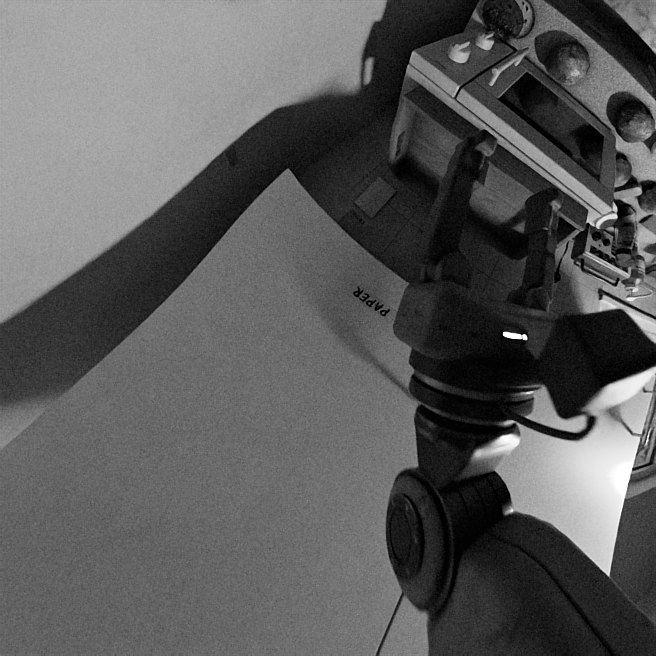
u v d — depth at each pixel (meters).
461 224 0.115
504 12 0.453
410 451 0.099
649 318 0.806
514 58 0.402
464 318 0.075
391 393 0.157
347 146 0.605
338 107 0.493
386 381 0.166
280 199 0.218
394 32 0.511
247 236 0.154
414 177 0.531
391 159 0.432
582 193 0.381
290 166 0.407
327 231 0.246
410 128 0.424
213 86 0.120
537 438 0.177
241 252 0.136
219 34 0.098
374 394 0.143
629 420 0.236
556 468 0.131
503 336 0.081
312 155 0.485
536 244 0.163
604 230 0.813
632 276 0.760
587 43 0.467
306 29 0.258
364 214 0.531
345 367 0.149
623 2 0.360
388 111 0.762
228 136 0.181
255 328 0.096
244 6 0.115
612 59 0.467
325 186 0.505
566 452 0.161
